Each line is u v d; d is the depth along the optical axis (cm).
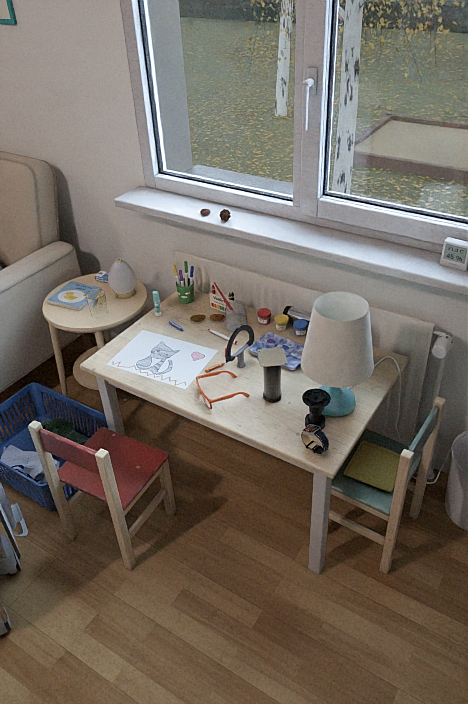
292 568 187.0
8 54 224.6
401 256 171.7
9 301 221.9
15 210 236.9
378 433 202.6
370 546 192.2
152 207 206.7
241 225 192.4
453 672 160.2
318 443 158.9
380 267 168.6
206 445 230.9
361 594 179.1
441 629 169.7
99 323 212.6
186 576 186.2
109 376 185.2
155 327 205.7
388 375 180.2
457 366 189.4
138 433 237.6
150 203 209.5
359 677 160.1
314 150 174.1
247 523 201.2
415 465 181.2
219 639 169.9
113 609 178.4
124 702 157.4
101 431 198.3
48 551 195.5
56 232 245.9
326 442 152.8
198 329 203.7
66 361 277.4
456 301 177.4
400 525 198.2
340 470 180.8
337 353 150.1
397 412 189.7
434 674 160.0
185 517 204.2
